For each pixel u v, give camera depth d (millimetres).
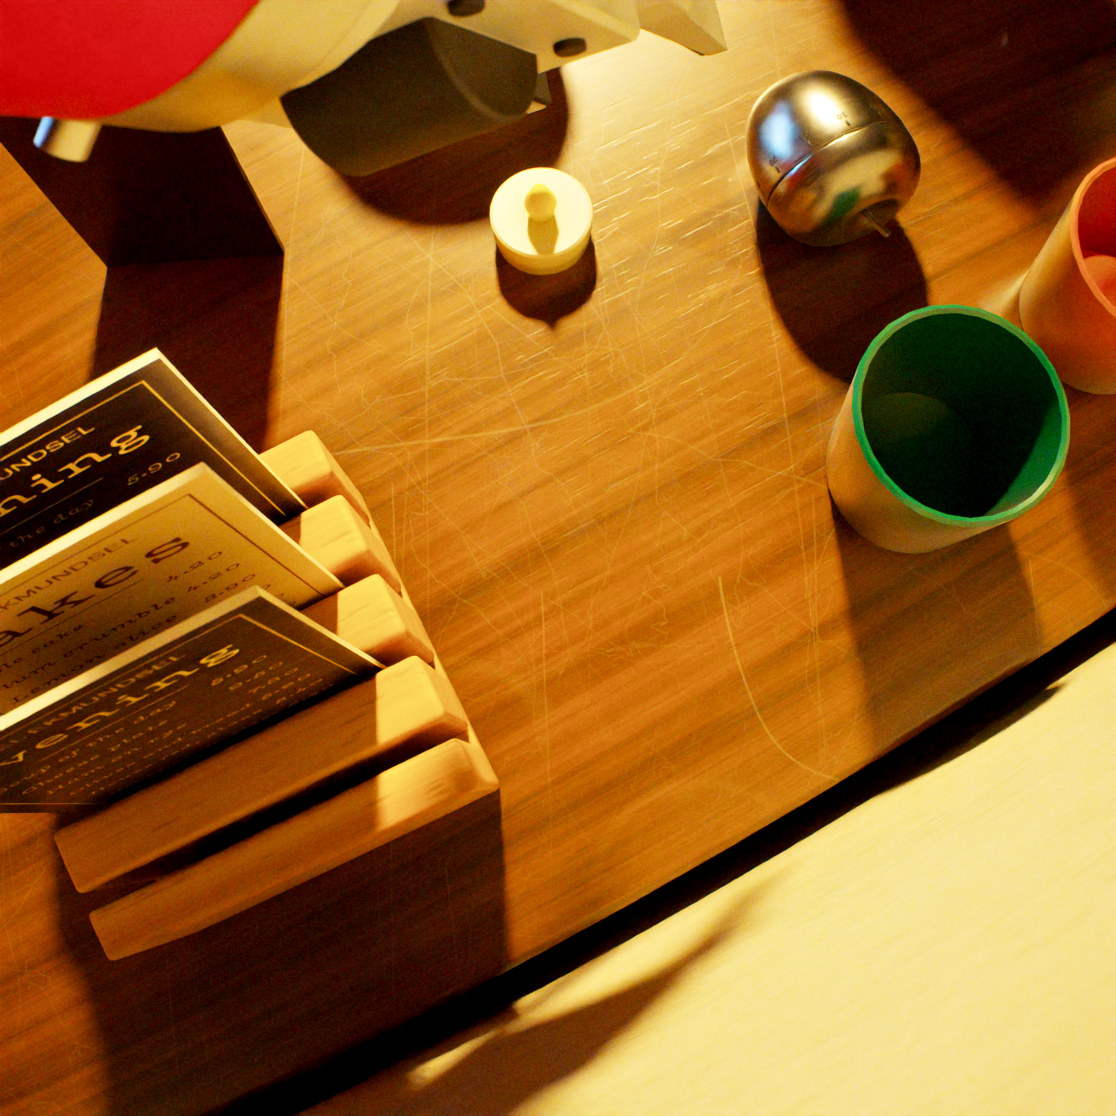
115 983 430
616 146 476
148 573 272
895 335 463
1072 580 449
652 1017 287
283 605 251
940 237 469
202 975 431
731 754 441
